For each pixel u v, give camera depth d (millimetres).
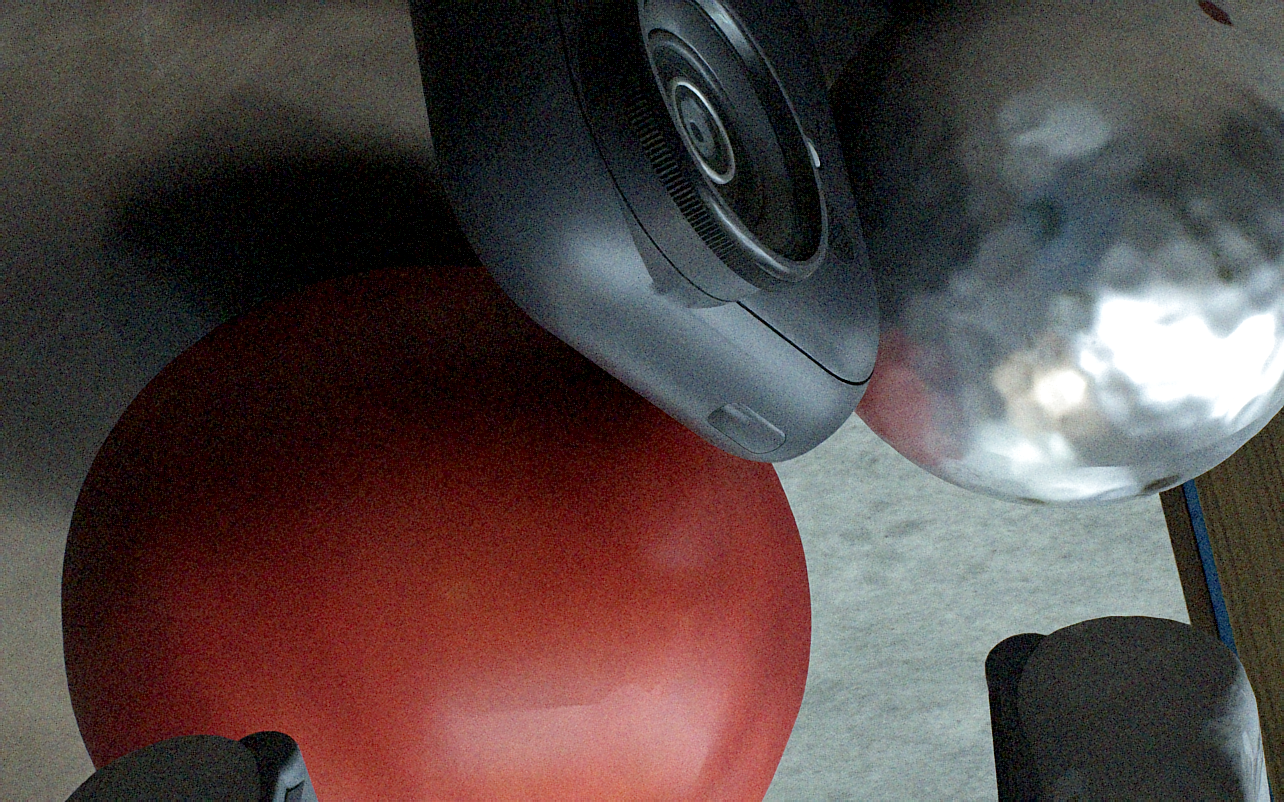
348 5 268
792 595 282
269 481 263
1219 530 1947
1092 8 255
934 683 2457
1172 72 252
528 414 266
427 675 259
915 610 2354
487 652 259
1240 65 256
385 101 279
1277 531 1912
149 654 266
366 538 260
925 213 252
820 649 2385
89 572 274
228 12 267
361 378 267
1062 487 261
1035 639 180
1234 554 1933
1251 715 174
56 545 334
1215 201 250
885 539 2259
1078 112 250
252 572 261
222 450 267
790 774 2557
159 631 265
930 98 254
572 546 262
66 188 284
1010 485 263
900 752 2550
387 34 272
